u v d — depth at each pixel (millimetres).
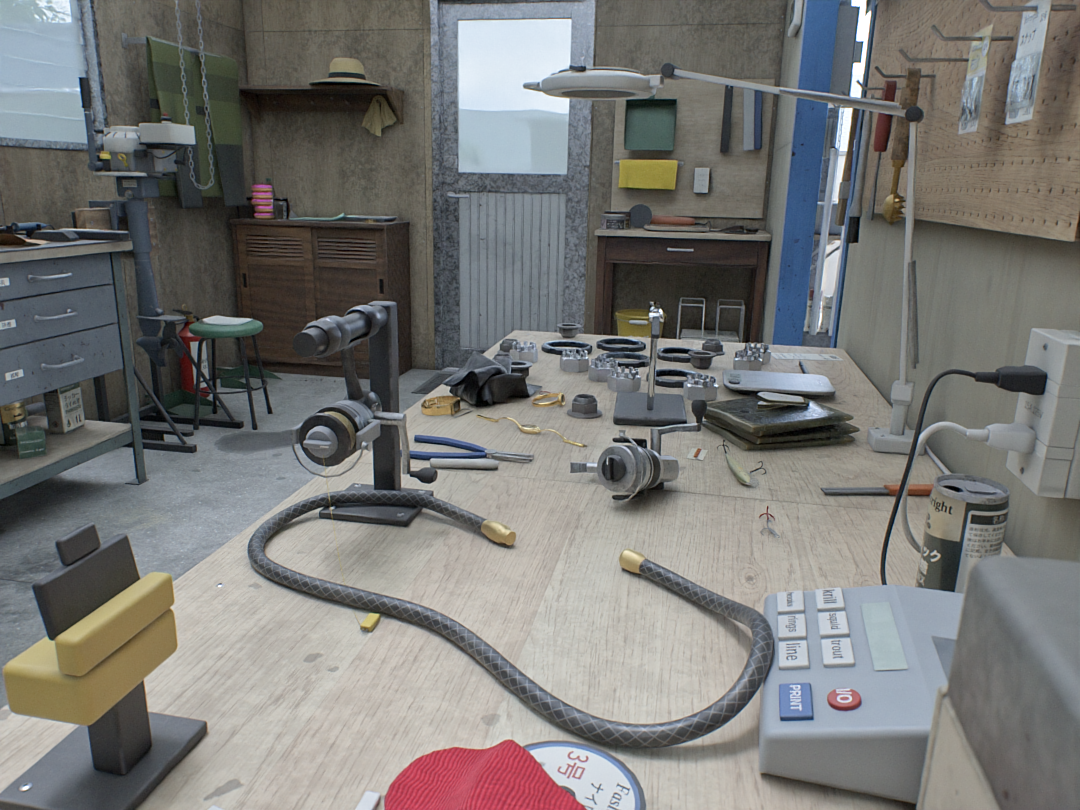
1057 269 696
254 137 4507
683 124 4025
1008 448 635
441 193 4408
